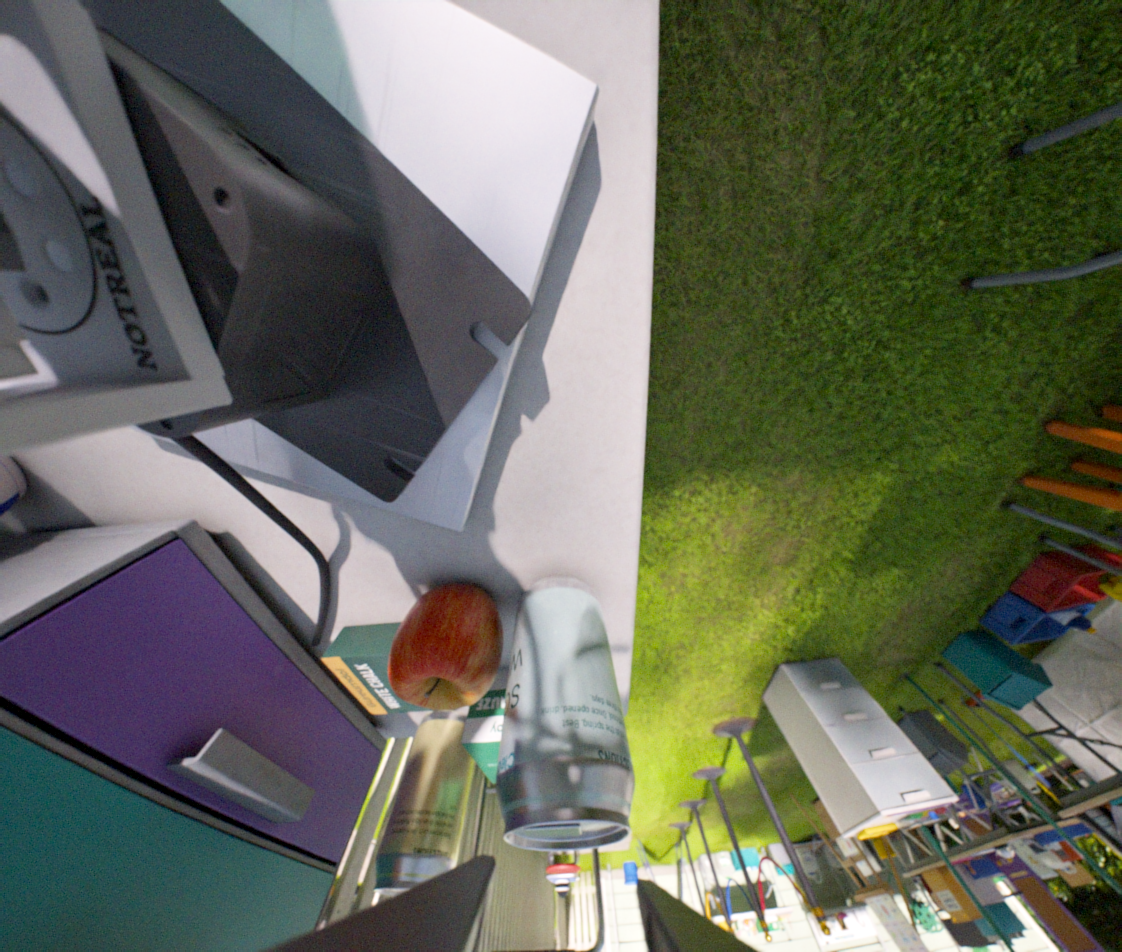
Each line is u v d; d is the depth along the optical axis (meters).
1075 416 0.892
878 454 0.936
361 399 0.127
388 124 0.091
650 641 1.392
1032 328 0.762
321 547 0.195
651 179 0.111
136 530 0.159
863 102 0.545
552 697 0.131
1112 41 0.482
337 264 0.082
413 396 0.127
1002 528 1.142
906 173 0.595
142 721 0.132
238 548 0.194
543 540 0.197
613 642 0.255
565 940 3.846
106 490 0.169
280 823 0.191
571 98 0.090
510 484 0.175
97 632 0.122
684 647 1.447
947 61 0.499
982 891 1.567
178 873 0.133
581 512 0.187
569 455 0.167
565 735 0.117
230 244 0.057
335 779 0.243
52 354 0.057
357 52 0.082
